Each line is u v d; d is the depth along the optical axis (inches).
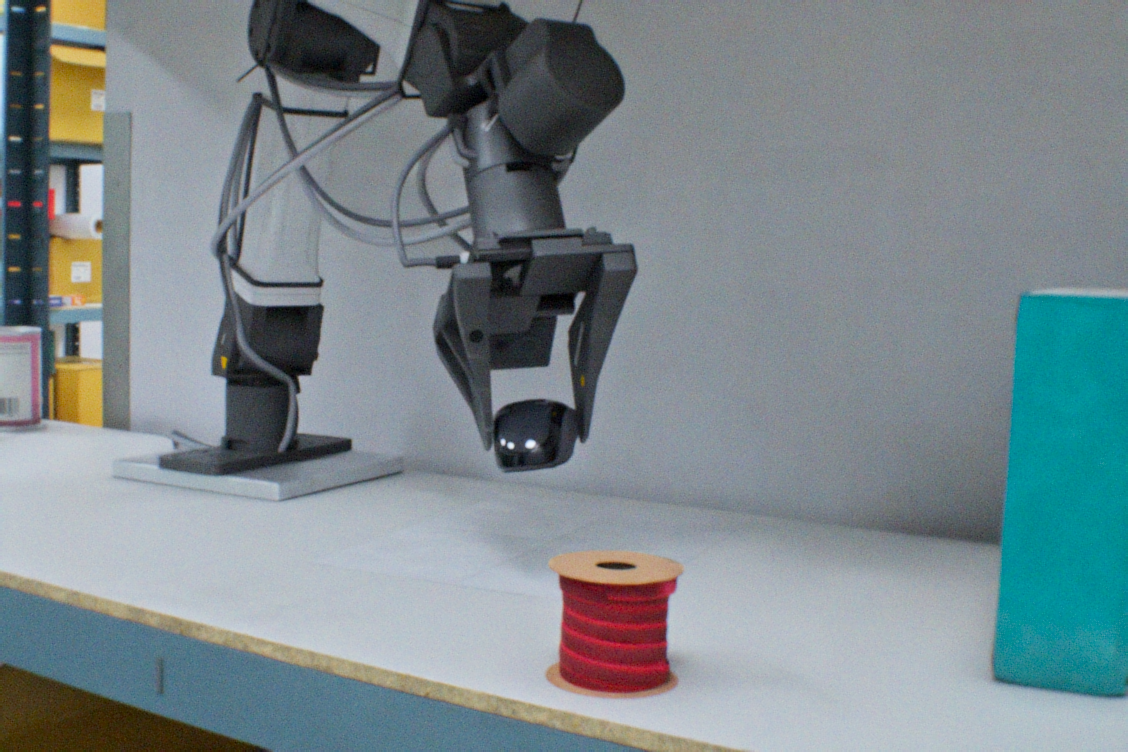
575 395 32.68
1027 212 37.19
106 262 59.30
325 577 32.35
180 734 49.29
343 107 42.67
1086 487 23.37
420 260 31.62
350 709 25.81
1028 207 37.17
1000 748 21.06
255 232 44.22
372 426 51.30
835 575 33.22
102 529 37.14
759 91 41.63
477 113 32.62
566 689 24.20
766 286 41.95
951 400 38.82
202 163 55.60
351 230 37.19
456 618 28.94
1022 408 23.87
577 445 46.24
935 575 33.20
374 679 25.50
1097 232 36.10
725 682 24.70
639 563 24.94
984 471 38.37
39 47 59.20
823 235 40.77
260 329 44.10
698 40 42.69
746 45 41.77
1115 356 22.97
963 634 27.82
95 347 221.60
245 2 53.71
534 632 27.95
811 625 28.61
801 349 41.42
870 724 22.34
